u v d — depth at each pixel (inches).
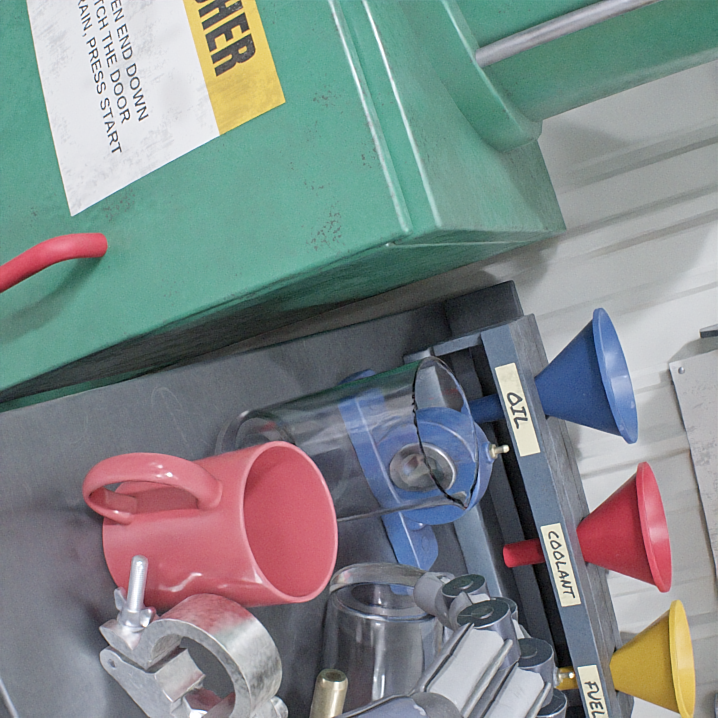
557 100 22.47
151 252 20.14
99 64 20.14
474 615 7.02
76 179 21.01
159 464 12.97
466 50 19.97
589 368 27.38
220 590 13.76
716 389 32.02
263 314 26.30
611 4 18.36
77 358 21.99
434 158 18.19
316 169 17.70
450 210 18.14
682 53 20.45
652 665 28.02
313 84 17.43
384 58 17.33
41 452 14.17
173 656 13.87
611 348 31.07
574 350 28.39
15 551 12.93
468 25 19.99
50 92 21.11
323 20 17.09
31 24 21.21
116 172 20.31
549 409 29.50
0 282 20.33
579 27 18.99
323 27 17.11
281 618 19.29
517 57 20.58
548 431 29.46
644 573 27.49
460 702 5.94
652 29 19.39
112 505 14.50
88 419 15.53
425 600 8.14
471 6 19.63
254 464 15.90
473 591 7.63
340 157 17.40
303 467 15.72
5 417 13.63
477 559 30.06
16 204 22.33
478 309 34.98
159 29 19.09
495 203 22.11
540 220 27.21
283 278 18.56
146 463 12.98
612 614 31.90
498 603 7.15
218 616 12.84
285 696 18.42
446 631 25.65
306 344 24.20
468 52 20.01
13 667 12.01
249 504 16.73
